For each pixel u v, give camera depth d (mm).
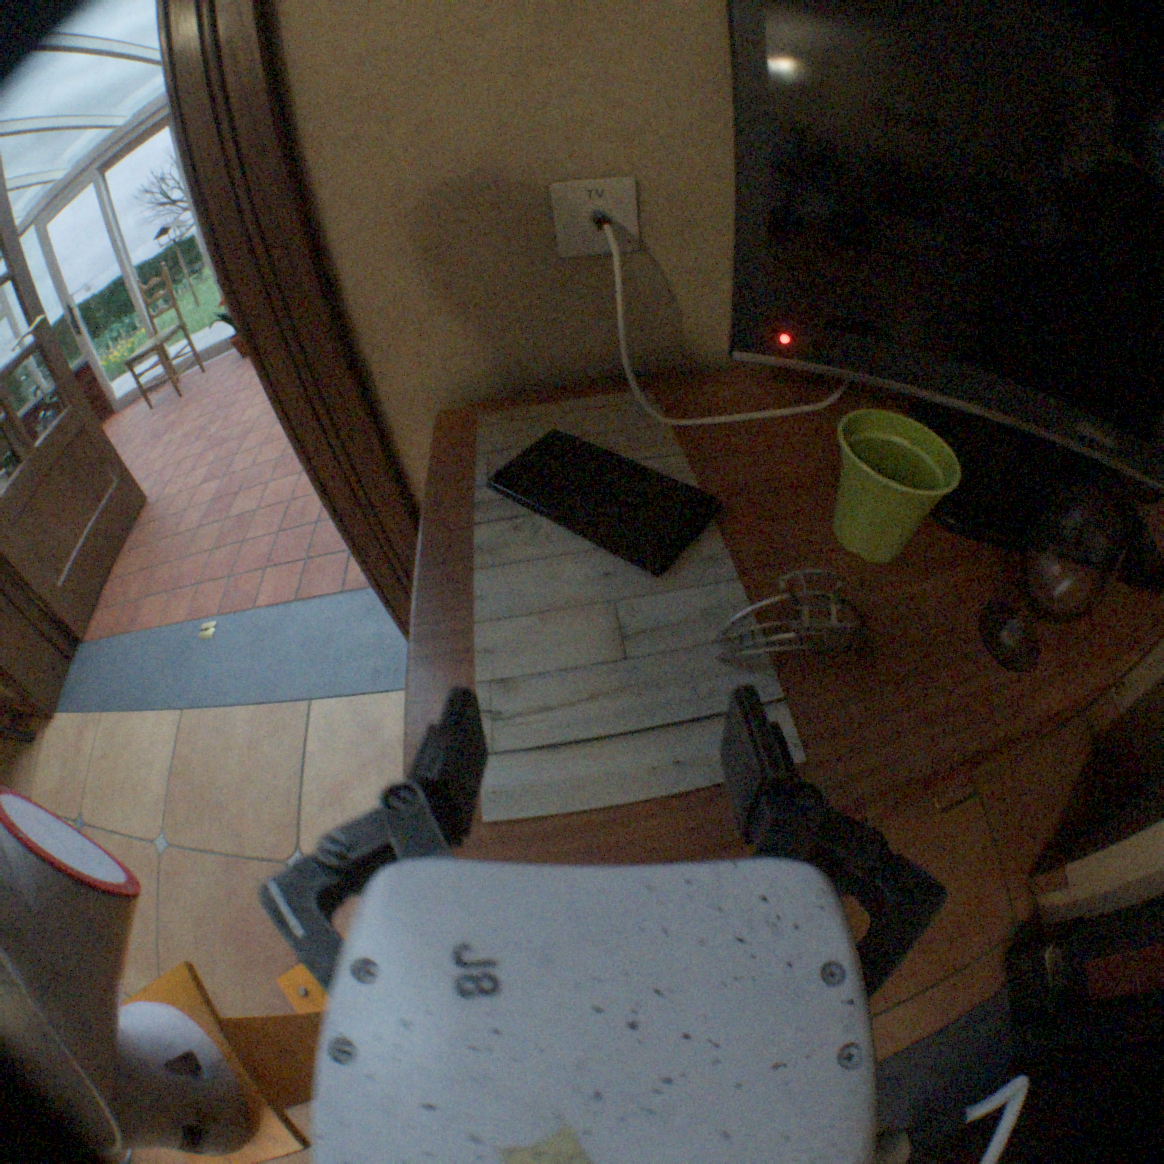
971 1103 265
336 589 1198
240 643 1111
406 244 385
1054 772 676
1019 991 384
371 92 255
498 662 308
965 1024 406
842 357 341
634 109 308
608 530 356
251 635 1125
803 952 64
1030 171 149
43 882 89
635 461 420
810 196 251
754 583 332
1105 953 241
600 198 375
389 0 178
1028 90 96
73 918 95
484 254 409
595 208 381
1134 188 90
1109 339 200
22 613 887
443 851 98
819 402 470
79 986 75
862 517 307
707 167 357
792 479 395
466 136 312
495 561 362
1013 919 516
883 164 209
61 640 1070
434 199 356
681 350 520
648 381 511
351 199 335
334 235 359
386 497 595
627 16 226
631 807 247
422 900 79
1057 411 276
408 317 446
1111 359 210
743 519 370
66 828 152
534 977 64
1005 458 377
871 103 175
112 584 1339
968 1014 418
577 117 311
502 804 251
